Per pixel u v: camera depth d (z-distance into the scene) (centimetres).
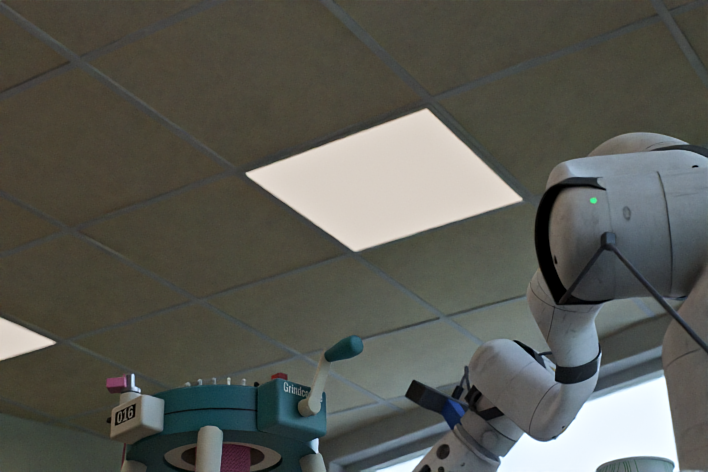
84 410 515.2
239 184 349.7
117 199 355.8
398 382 494.3
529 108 318.2
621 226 89.8
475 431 156.6
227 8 278.6
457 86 308.4
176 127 321.2
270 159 336.8
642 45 294.8
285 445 129.9
